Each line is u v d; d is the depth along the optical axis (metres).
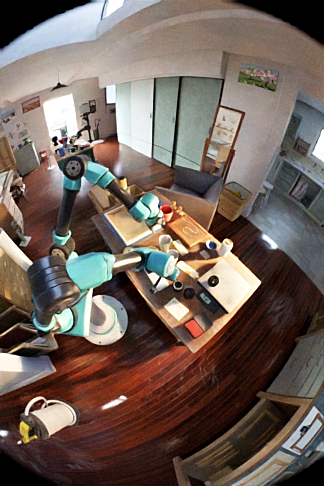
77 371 1.151
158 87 2.096
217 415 0.953
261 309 1.652
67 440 0.563
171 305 0.916
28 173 3.460
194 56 1.106
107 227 1.235
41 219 2.293
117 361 1.280
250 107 1.367
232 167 2.243
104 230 1.215
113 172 3.187
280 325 1.521
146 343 1.414
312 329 1.342
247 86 1.148
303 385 0.636
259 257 2.095
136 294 1.709
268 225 2.519
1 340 0.819
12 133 2.479
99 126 4.539
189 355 1.362
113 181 0.627
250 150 1.821
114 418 0.900
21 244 1.957
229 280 0.990
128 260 0.486
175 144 2.869
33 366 0.846
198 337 0.812
